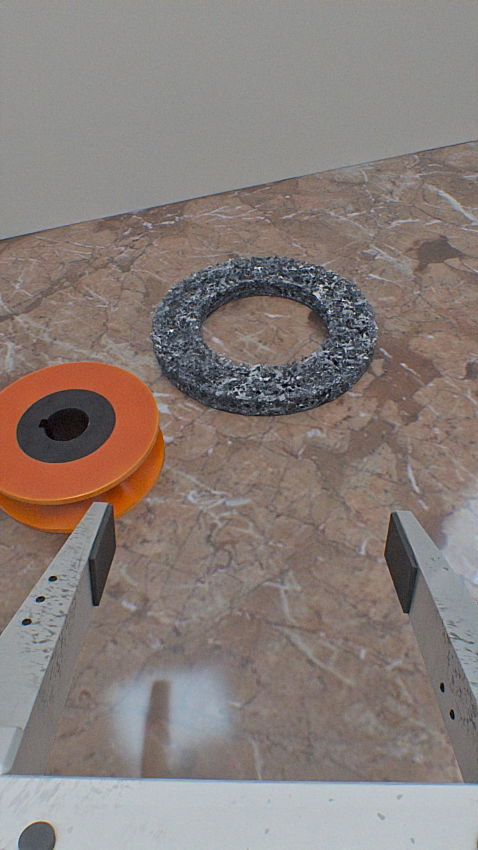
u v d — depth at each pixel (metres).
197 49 0.468
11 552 0.319
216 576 0.308
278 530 0.324
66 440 0.361
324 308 0.429
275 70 0.500
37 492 0.306
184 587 0.304
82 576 0.188
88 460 0.319
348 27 0.496
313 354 0.393
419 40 0.525
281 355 0.414
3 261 0.495
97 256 0.497
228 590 0.302
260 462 0.354
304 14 0.477
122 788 0.113
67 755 0.255
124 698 0.269
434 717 0.261
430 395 0.387
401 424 0.371
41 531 0.327
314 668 0.276
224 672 0.276
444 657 0.172
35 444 0.327
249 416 0.378
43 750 0.152
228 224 0.524
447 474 0.346
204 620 0.292
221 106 0.505
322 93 0.528
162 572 0.310
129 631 0.290
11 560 0.316
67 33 0.429
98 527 0.210
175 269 0.482
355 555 0.314
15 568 0.313
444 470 0.348
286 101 0.522
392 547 0.223
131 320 0.442
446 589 0.187
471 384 0.392
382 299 0.452
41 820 0.107
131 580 0.307
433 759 0.251
